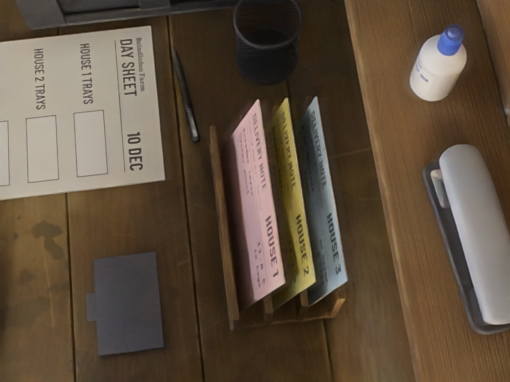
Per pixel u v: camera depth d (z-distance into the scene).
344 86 0.987
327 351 0.879
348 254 0.915
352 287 0.902
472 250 0.585
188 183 0.946
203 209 0.935
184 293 0.901
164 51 1.005
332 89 0.986
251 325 0.877
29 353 0.880
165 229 0.927
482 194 0.592
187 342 0.883
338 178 0.946
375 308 0.894
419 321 0.620
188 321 0.891
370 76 0.691
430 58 0.633
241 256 0.874
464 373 0.606
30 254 0.918
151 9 1.000
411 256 0.637
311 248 0.850
